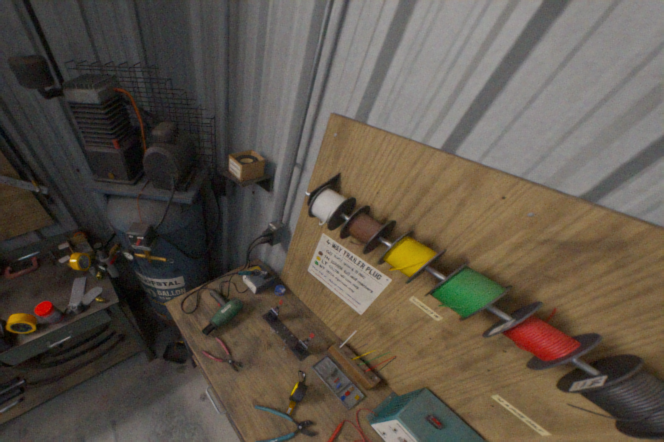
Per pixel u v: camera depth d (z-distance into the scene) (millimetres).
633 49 303
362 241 582
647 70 302
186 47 1082
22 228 1277
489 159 449
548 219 392
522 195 405
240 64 859
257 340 1003
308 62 640
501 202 429
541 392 502
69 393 1732
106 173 1018
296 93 697
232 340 1004
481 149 451
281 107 789
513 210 421
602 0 305
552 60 351
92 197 1412
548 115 375
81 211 1432
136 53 1065
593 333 370
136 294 2218
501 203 430
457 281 447
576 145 366
